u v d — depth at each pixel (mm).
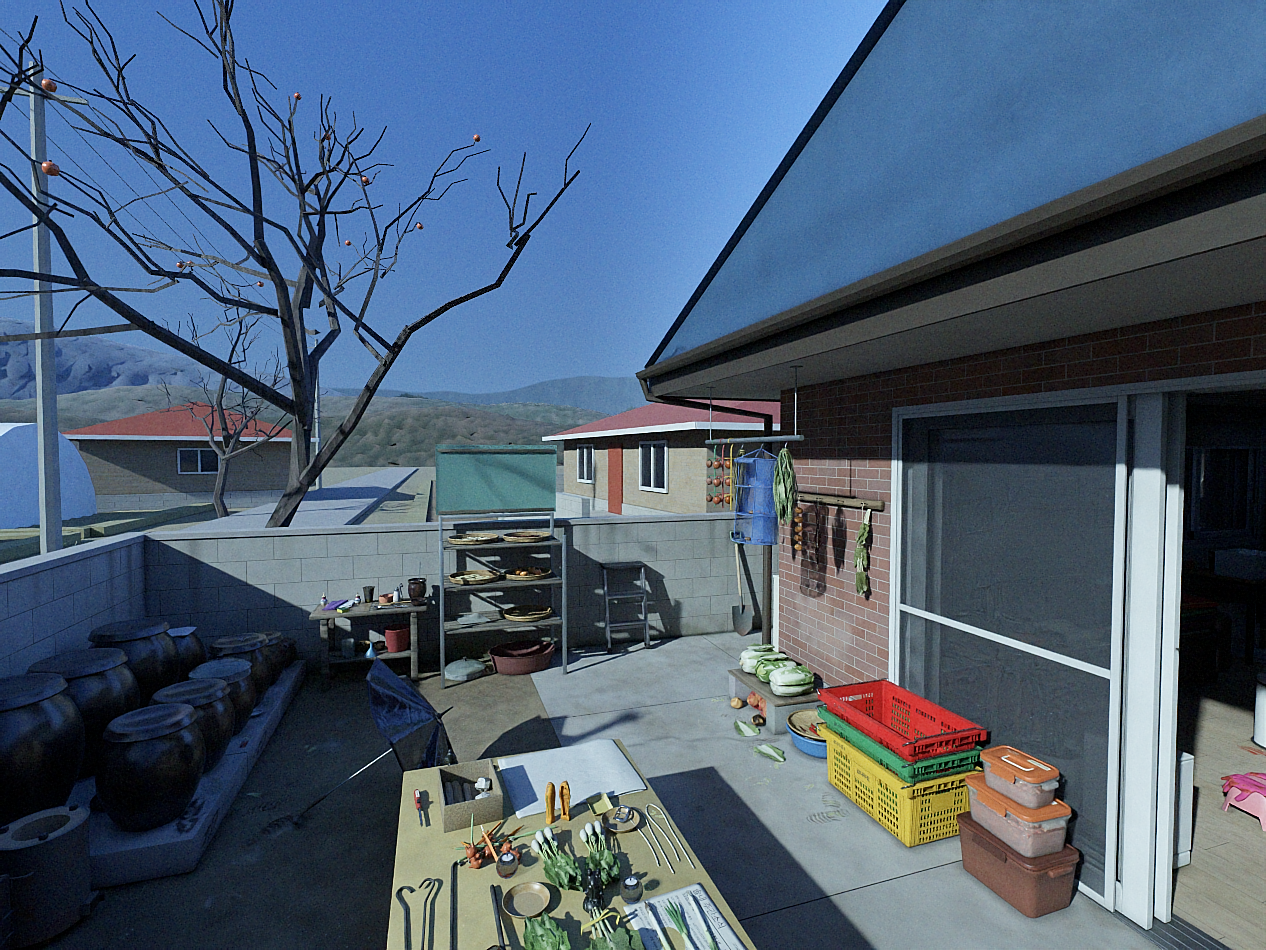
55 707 2643
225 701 3196
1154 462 2233
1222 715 4161
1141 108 1518
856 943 2221
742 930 1757
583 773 2609
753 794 3195
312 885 2530
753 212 3318
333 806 3091
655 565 5846
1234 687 4661
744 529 3815
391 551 5091
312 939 2250
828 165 2718
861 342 2510
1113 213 1531
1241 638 5393
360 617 5032
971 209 2000
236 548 4733
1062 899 2376
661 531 5855
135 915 2362
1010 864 2390
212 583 4690
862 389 3699
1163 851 2310
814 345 2799
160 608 4588
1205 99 1393
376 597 5066
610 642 5449
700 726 3994
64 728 2641
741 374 3661
